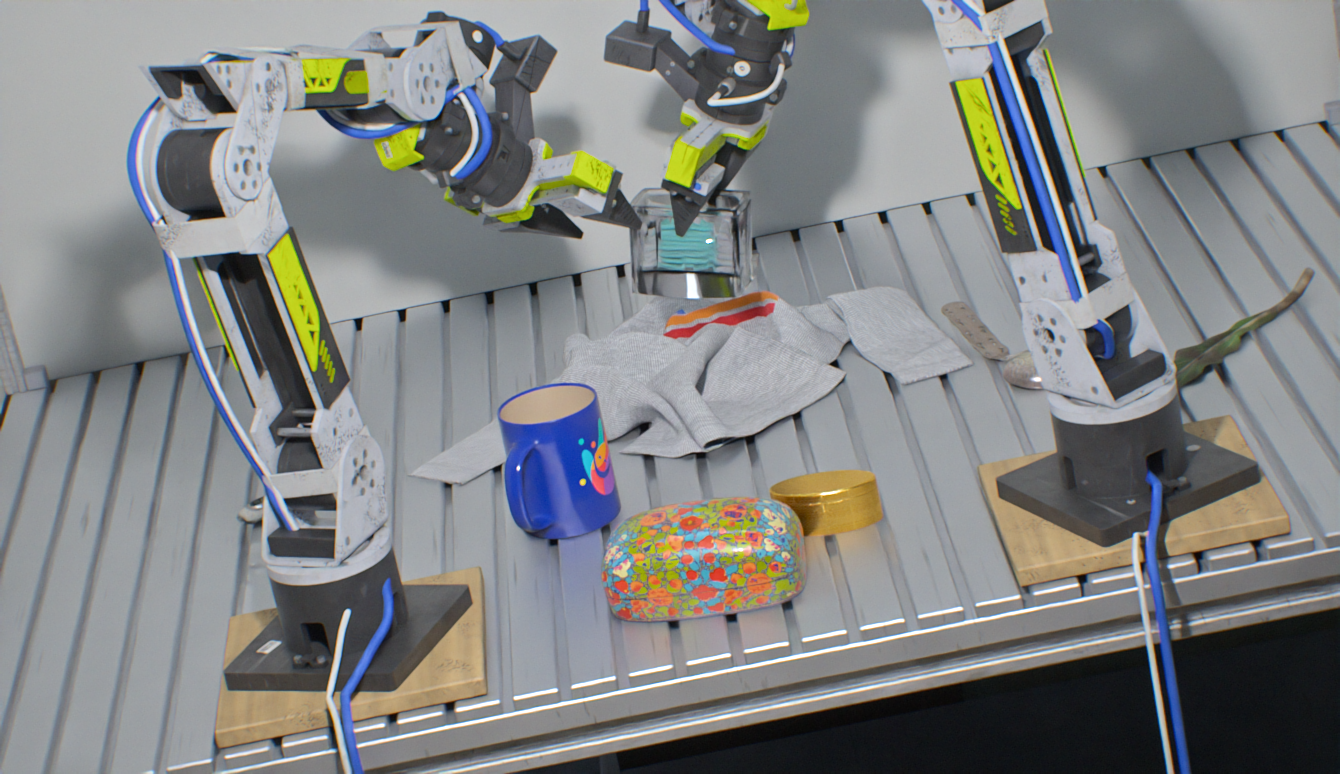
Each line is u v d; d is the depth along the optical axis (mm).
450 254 3327
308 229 3309
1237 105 3320
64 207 3287
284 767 2533
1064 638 2552
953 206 3311
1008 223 2553
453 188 2747
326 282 3329
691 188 2760
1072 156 2564
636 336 3006
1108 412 2543
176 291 2482
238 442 2546
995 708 3459
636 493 2825
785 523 2586
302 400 2585
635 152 3301
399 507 2925
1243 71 3308
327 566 2555
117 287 3319
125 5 3221
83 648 2753
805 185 3323
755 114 2783
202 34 3235
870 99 3296
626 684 2537
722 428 2865
